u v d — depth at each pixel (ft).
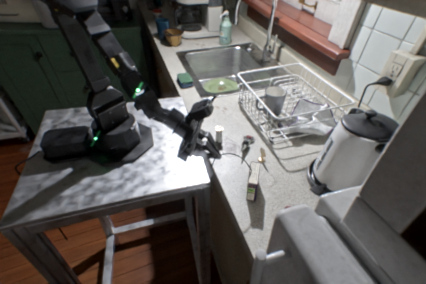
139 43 6.609
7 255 5.166
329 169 2.319
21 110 6.809
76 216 2.237
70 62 6.428
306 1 4.388
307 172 2.619
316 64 3.790
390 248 0.812
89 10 1.906
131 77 1.974
